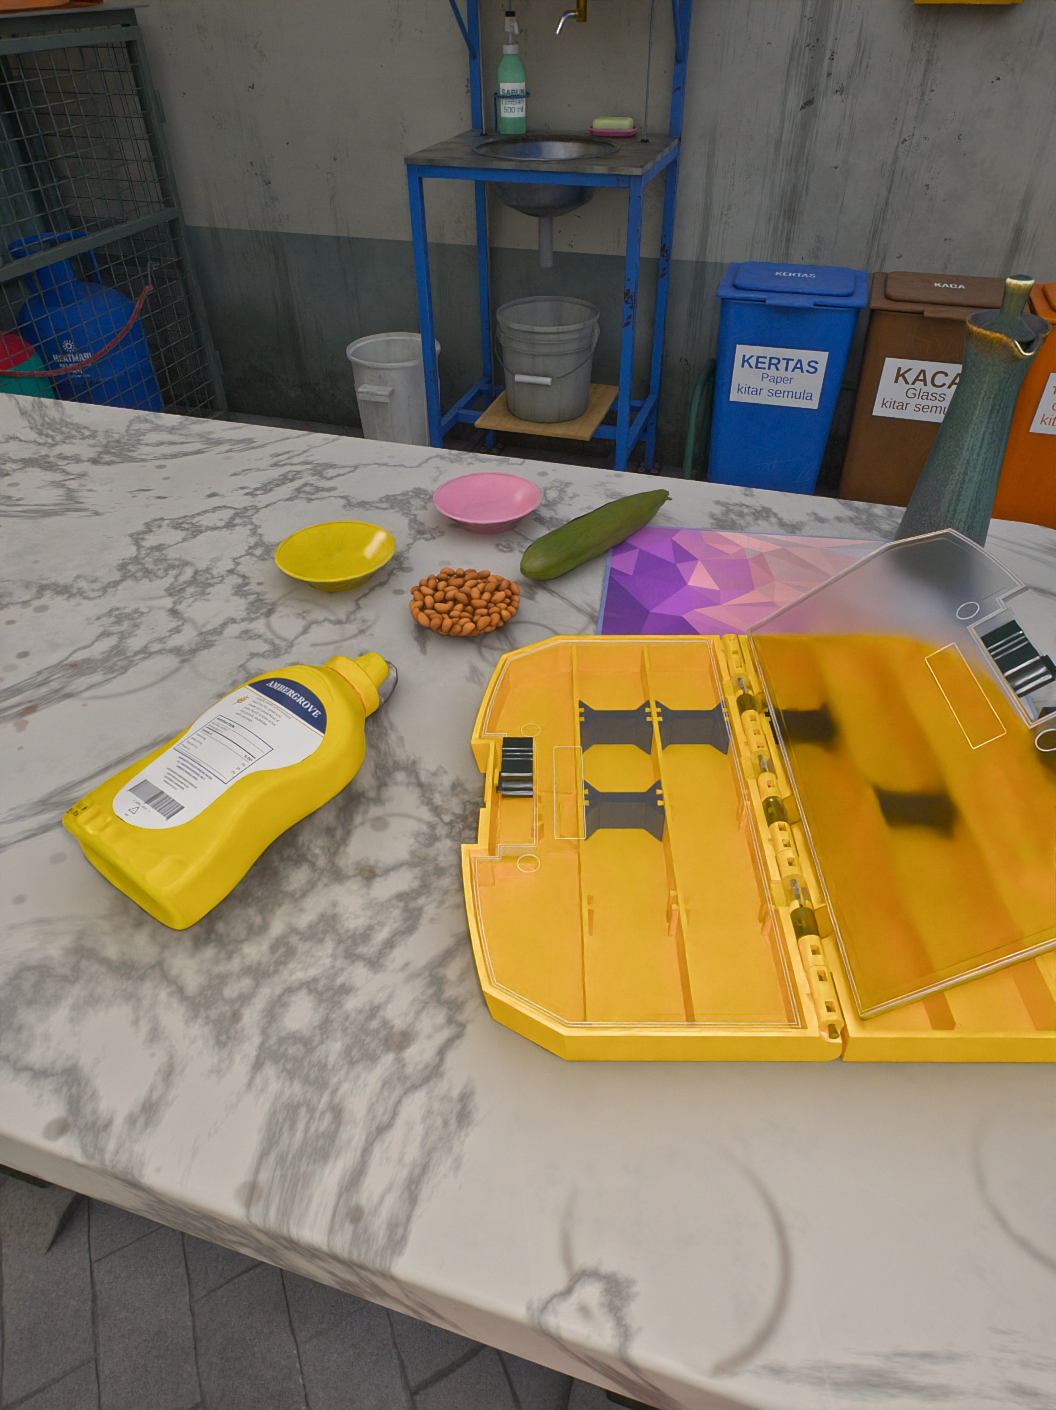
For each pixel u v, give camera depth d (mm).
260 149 2403
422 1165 371
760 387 2072
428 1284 339
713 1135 379
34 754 565
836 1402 309
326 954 450
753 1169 369
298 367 2773
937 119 1939
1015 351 581
